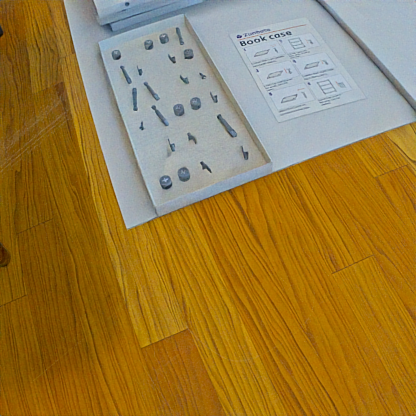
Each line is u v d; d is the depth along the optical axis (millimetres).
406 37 700
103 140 597
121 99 632
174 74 658
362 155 601
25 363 453
